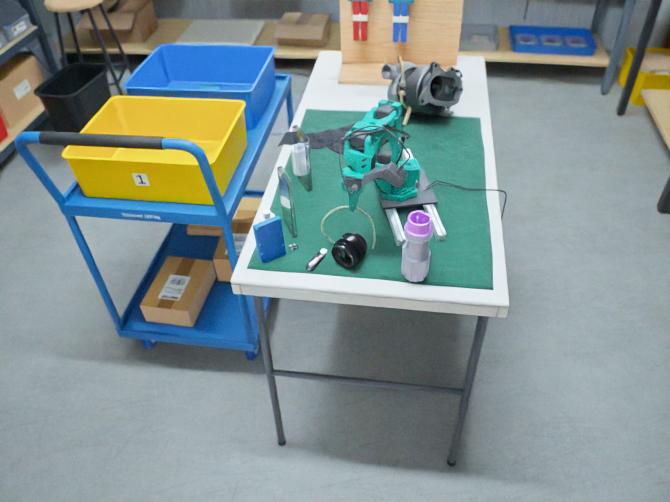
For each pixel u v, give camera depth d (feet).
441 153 5.162
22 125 9.806
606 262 7.483
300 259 4.194
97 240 8.129
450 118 5.607
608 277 7.282
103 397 6.192
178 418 5.979
